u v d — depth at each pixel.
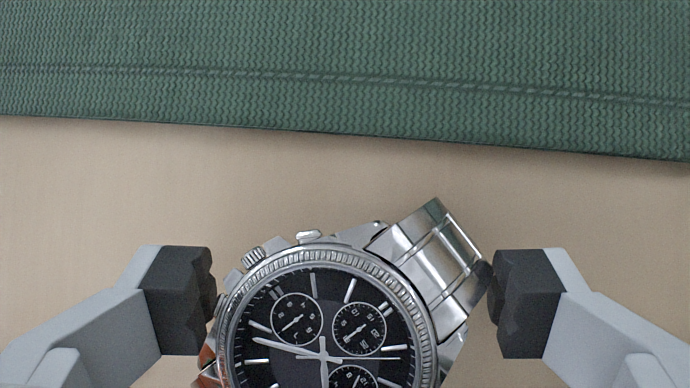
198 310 0.098
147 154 0.142
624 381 0.070
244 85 0.134
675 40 0.121
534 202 0.129
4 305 0.147
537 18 0.125
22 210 0.147
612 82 0.122
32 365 0.069
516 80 0.125
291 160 0.137
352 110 0.129
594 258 0.126
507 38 0.126
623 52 0.122
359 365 0.089
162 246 0.101
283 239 0.091
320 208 0.135
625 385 0.070
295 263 0.088
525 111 0.124
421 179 0.132
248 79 0.134
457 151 0.132
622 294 0.125
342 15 0.131
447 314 0.090
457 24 0.128
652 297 0.124
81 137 0.145
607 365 0.081
